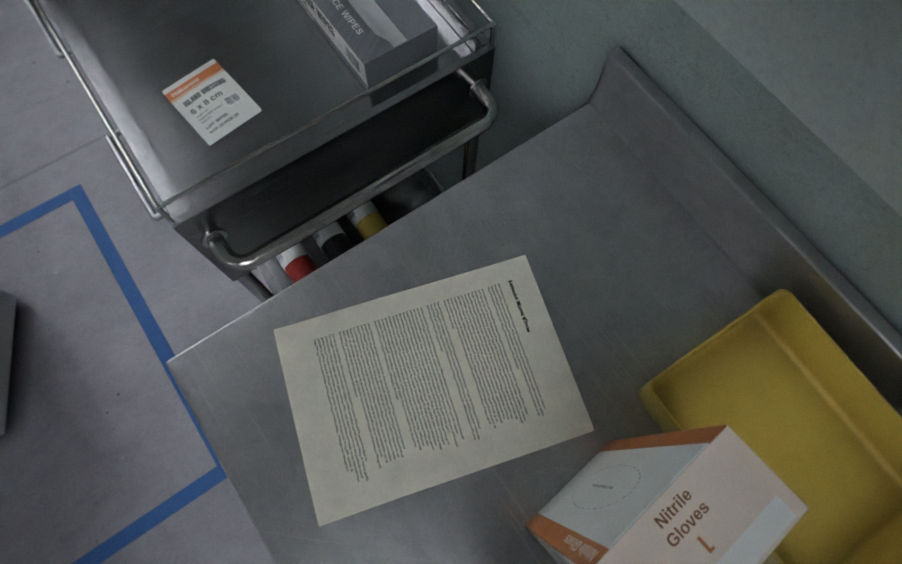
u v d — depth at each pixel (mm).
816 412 570
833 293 529
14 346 1471
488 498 538
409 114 736
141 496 1358
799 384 579
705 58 526
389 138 754
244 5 782
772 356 588
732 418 566
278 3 784
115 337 1486
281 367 575
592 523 369
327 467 543
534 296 607
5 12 1835
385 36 703
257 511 529
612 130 681
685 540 310
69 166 1652
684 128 578
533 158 665
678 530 311
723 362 585
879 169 442
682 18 522
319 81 742
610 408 570
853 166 460
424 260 618
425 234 629
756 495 319
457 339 589
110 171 1650
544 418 564
